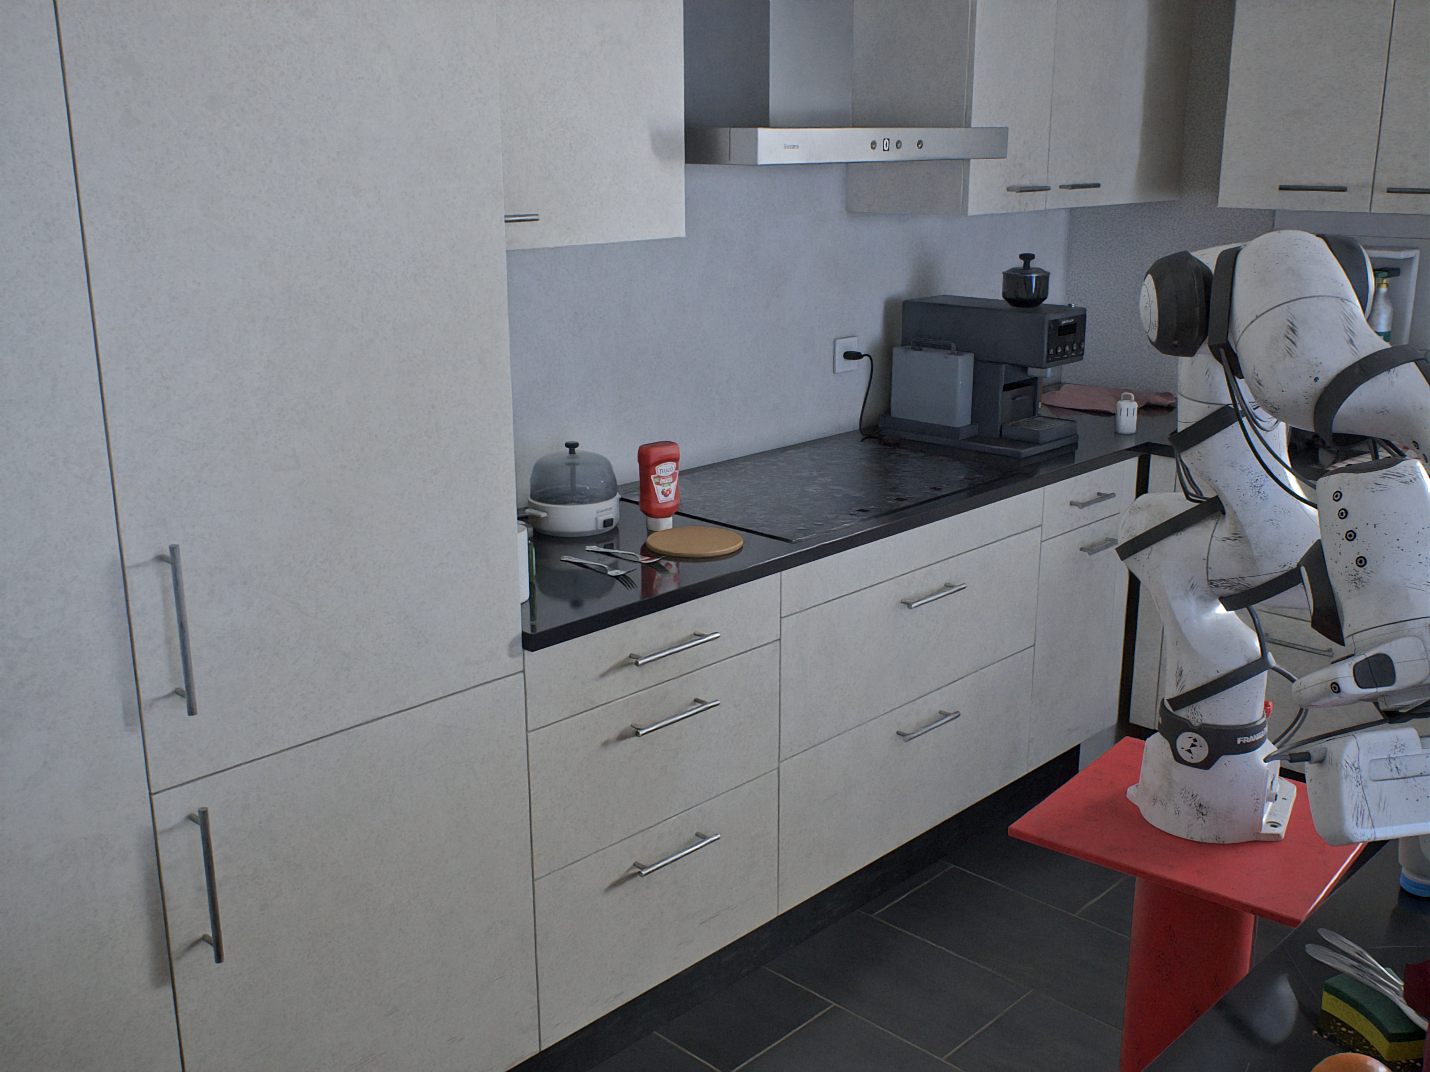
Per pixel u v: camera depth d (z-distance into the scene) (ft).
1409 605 3.365
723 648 8.408
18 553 5.388
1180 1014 5.667
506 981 7.642
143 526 5.720
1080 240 13.908
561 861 7.771
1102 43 11.595
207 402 5.817
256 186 5.795
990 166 10.795
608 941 8.164
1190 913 5.545
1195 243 13.113
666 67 8.294
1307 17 10.926
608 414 10.043
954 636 10.192
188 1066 6.333
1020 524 10.555
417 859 7.048
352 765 6.664
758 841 8.996
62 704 5.618
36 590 5.462
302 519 6.232
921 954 9.758
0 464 5.281
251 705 6.222
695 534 8.869
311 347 6.108
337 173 6.043
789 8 9.324
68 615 5.569
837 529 9.092
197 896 6.207
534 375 9.502
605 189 8.136
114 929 5.955
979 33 10.387
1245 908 5.033
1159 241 13.350
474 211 6.576
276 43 5.743
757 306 10.939
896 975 9.517
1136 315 13.656
